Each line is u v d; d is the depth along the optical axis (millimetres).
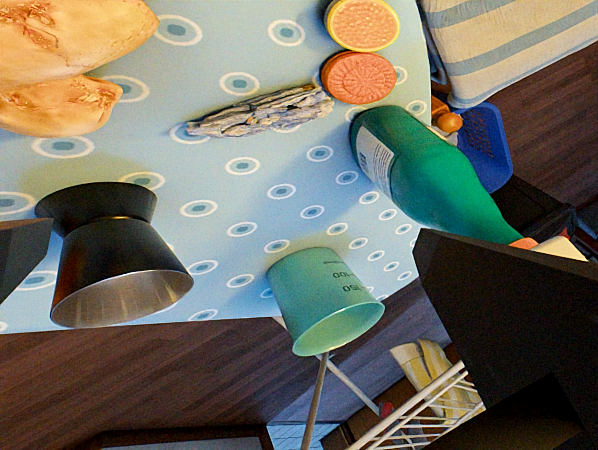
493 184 1683
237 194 299
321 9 248
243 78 249
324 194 344
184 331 1576
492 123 1421
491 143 1553
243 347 1835
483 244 99
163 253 222
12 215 238
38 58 170
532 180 2314
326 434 3042
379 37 261
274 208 325
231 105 256
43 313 285
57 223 233
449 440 54
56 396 1467
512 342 83
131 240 221
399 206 297
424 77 322
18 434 1492
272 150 290
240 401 2110
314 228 364
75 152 232
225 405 2059
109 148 238
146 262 210
